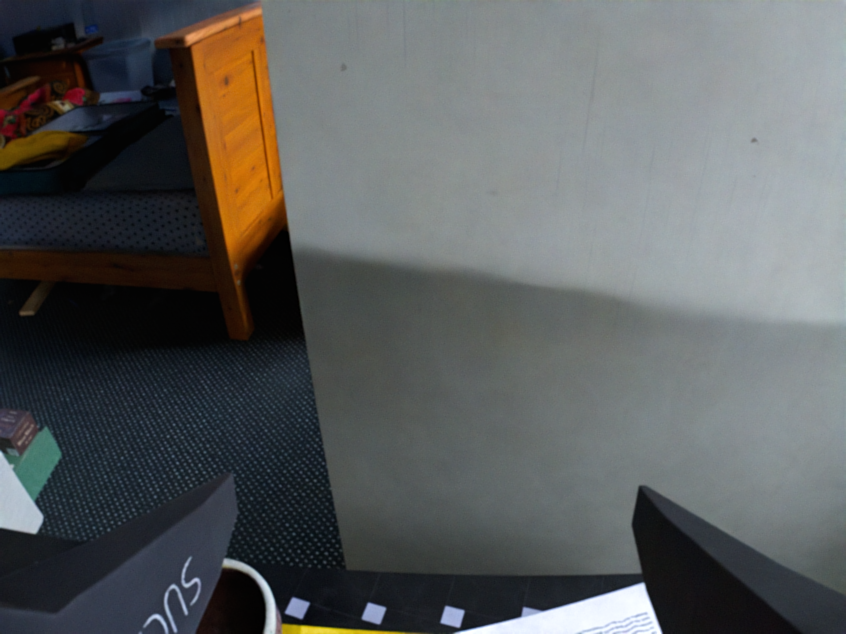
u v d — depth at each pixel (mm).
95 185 1808
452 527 812
